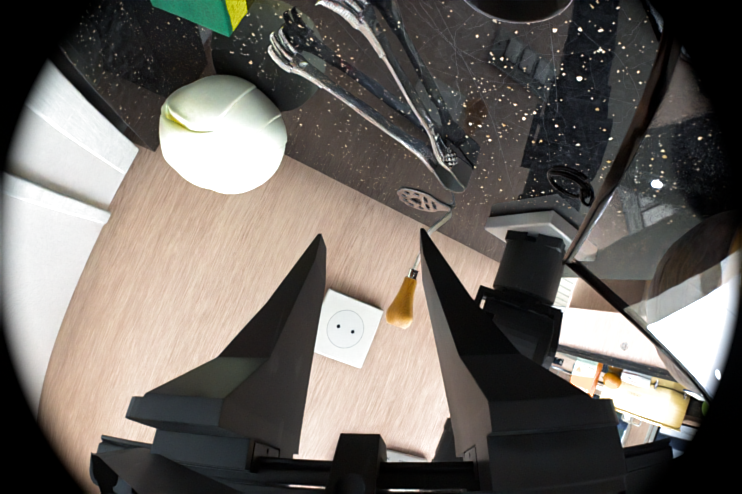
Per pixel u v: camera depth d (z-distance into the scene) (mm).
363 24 153
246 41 223
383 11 158
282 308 103
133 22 229
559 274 301
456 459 240
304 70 212
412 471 79
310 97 267
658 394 1266
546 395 63
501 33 144
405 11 154
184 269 385
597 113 163
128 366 359
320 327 418
